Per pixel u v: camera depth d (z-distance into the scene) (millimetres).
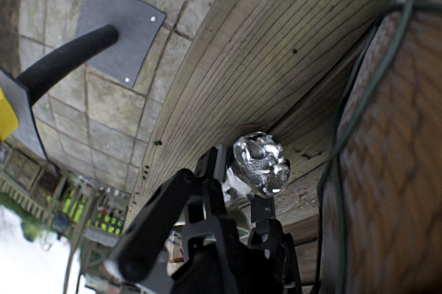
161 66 874
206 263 60
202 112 132
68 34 668
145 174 212
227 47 93
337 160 56
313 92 114
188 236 83
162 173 206
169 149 169
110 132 1304
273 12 75
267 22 80
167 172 203
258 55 96
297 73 101
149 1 609
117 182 2043
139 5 610
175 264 213
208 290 50
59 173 2211
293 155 165
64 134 1384
